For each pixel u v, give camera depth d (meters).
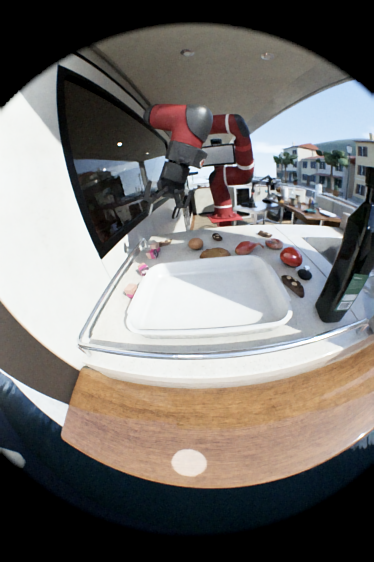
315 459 0.076
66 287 0.319
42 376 0.182
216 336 0.241
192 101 0.820
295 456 0.101
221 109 1.021
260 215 3.746
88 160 1.458
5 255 0.138
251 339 0.236
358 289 0.152
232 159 0.784
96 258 0.458
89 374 0.293
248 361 0.206
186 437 0.181
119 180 3.908
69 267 0.334
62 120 0.161
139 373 0.212
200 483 0.097
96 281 0.453
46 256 0.253
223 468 0.120
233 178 0.785
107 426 0.190
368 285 0.248
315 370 0.228
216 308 0.297
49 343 0.233
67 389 0.238
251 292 0.316
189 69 0.328
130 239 0.712
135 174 3.824
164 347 0.249
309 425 0.142
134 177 3.886
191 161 0.287
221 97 0.745
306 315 0.246
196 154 0.274
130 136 1.209
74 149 0.897
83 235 0.390
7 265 0.144
